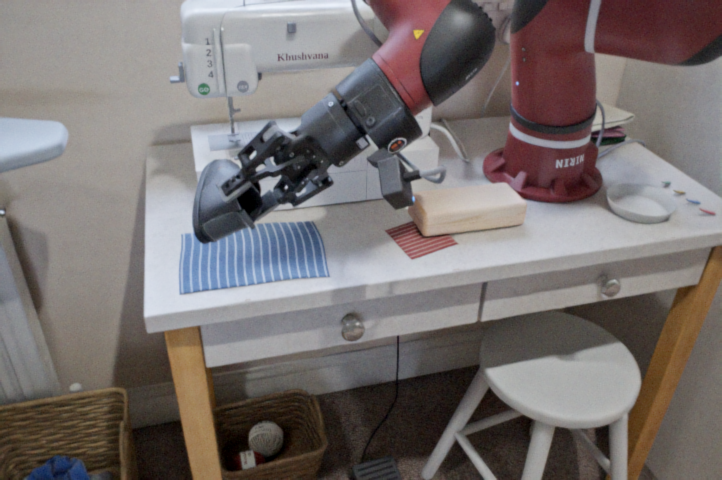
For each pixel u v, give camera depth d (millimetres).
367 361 1668
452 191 982
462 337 1728
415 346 1695
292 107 1253
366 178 1008
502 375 1131
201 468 975
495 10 1224
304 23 891
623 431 1187
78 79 1115
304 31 896
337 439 1559
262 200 745
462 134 1278
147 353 1478
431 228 931
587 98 1003
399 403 1664
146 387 1524
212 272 855
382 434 1576
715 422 1283
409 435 1576
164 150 1176
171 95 1175
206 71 884
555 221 998
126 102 1159
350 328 868
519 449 1548
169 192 1041
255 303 811
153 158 1146
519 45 960
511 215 959
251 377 1588
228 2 893
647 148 1379
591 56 978
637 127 1401
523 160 1065
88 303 1363
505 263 896
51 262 1288
